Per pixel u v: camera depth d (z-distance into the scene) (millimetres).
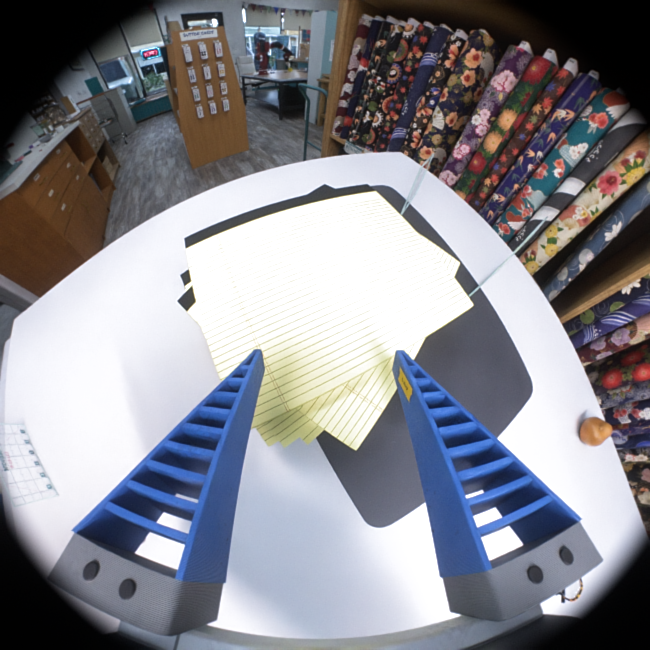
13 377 175
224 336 199
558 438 268
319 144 2109
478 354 306
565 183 280
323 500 218
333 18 1046
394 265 252
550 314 379
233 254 235
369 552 193
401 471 236
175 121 2620
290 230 256
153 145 2119
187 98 1060
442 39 266
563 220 329
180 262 313
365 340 214
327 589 165
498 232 516
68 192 766
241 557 172
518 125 299
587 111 161
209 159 1783
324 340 209
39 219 536
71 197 802
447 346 305
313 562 182
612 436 314
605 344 325
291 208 272
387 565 185
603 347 331
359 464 236
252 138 2112
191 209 363
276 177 419
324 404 202
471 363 299
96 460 178
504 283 382
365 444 246
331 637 129
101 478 170
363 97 585
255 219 258
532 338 342
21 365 188
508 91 258
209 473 54
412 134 556
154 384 240
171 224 344
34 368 195
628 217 194
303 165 449
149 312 275
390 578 176
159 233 334
